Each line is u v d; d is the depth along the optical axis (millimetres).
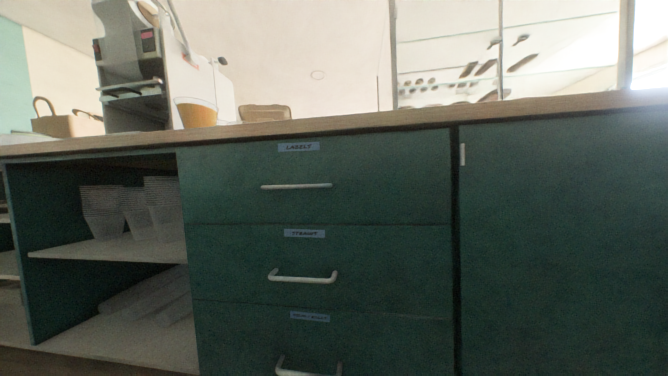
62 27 1355
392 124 306
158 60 529
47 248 553
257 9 1264
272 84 2212
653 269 275
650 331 281
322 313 362
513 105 277
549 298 299
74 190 610
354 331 354
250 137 351
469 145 301
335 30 1458
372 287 343
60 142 419
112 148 407
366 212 335
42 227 546
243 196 370
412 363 341
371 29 1459
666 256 271
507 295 308
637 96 254
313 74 2031
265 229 368
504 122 291
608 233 280
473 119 288
